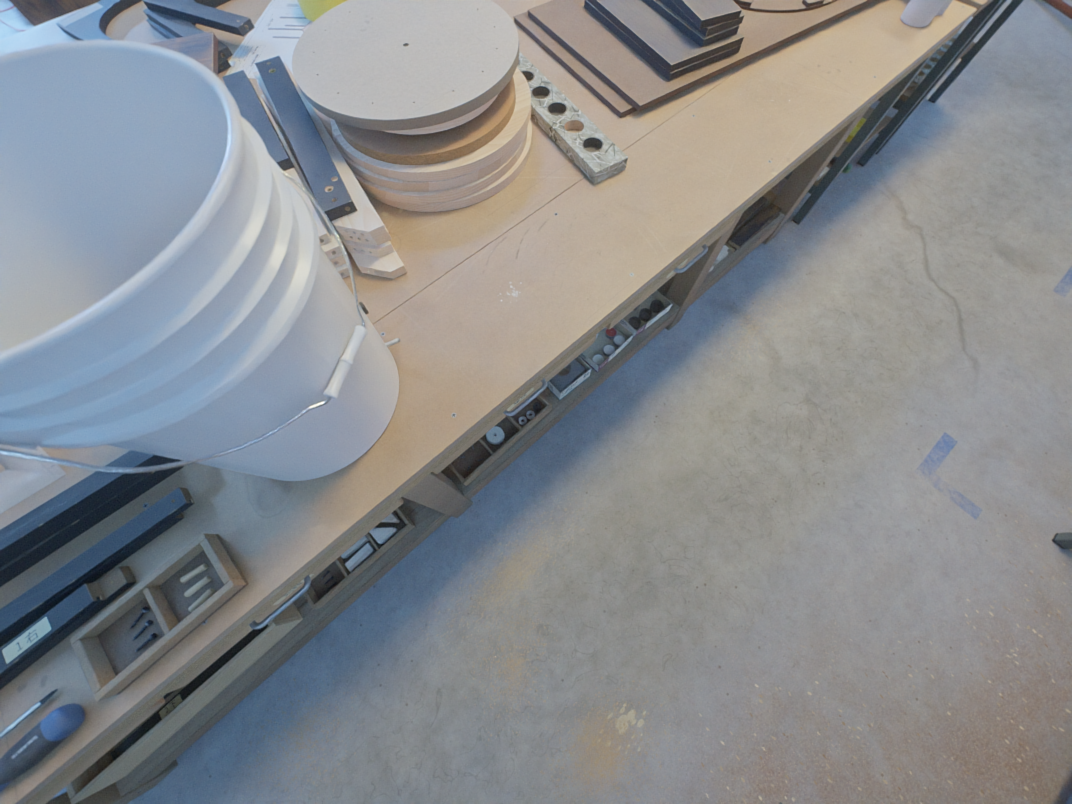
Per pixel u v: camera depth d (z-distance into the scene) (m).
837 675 1.041
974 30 1.286
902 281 1.507
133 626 0.471
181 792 0.978
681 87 0.807
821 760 0.976
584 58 0.848
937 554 1.146
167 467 0.311
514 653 1.074
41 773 0.426
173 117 0.344
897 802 0.944
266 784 0.980
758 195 0.760
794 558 1.150
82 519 0.502
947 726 0.996
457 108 0.618
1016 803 0.939
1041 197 1.651
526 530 1.194
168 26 0.904
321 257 0.378
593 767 0.980
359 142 0.663
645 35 0.823
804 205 1.553
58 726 0.417
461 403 0.578
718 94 0.830
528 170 0.757
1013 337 1.407
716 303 1.486
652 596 1.120
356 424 0.487
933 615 1.088
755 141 0.774
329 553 0.535
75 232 0.383
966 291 1.484
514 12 0.962
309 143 0.662
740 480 1.237
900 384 1.348
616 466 1.261
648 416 1.323
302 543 0.509
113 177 0.377
